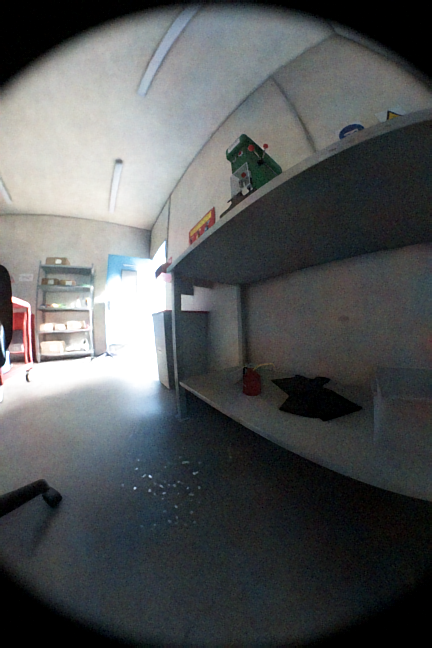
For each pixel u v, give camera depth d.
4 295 0.191
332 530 0.190
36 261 1.995
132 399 0.999
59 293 2.339
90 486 0.312
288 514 0.266
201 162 1.555
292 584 0.097
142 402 0.964
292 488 0.346
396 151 0.108
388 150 0.114
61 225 2.216
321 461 0.241
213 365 1.468
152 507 0.295
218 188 1.305
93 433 0.582
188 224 1.815
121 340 2.857
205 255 0.615
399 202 0.215
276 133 0.731
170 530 0.235
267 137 0.796
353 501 0.245
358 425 0.311
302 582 0.095
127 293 2.918
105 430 0.622
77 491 0.278
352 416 0.355
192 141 1.413
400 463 0.159
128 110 0.826
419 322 0.380
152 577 0.115
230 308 1.249
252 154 0.588
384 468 0.167
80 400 0.893
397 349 0.450
